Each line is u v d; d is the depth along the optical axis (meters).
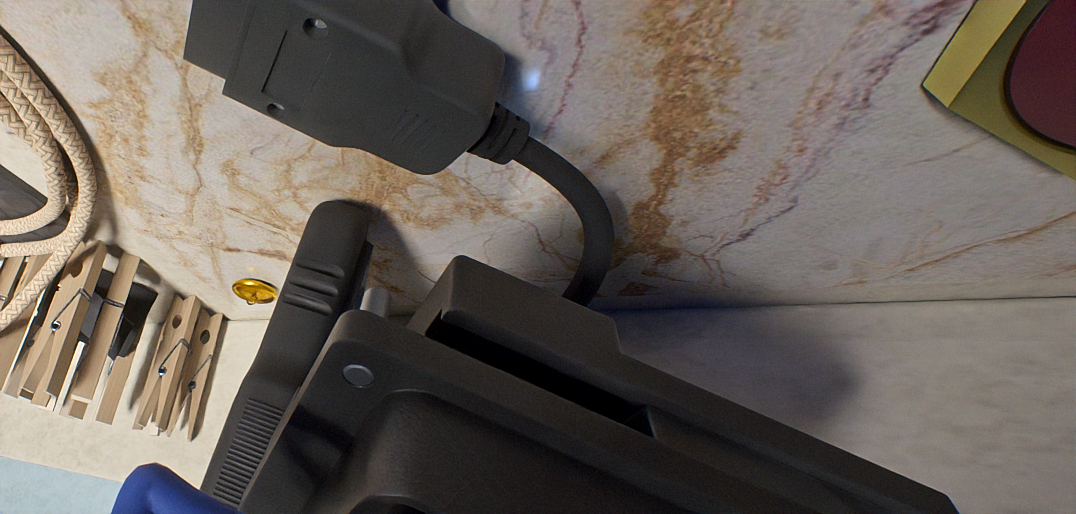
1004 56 0.099
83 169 0.206
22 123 0.192
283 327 0.169
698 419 0.092
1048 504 0.146
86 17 0.149
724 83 0.125
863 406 0.172
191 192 0.216
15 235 0.286
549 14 0.120
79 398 0.264
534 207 0.178
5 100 0.187
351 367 0.087
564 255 0.198
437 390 0.084
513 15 0.122
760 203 0.155
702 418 0.092
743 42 0.116
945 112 0.120
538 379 0.102
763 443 0.091
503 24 0.124
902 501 0.089
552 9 0.119
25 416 0.401
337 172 0.185
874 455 0.166
